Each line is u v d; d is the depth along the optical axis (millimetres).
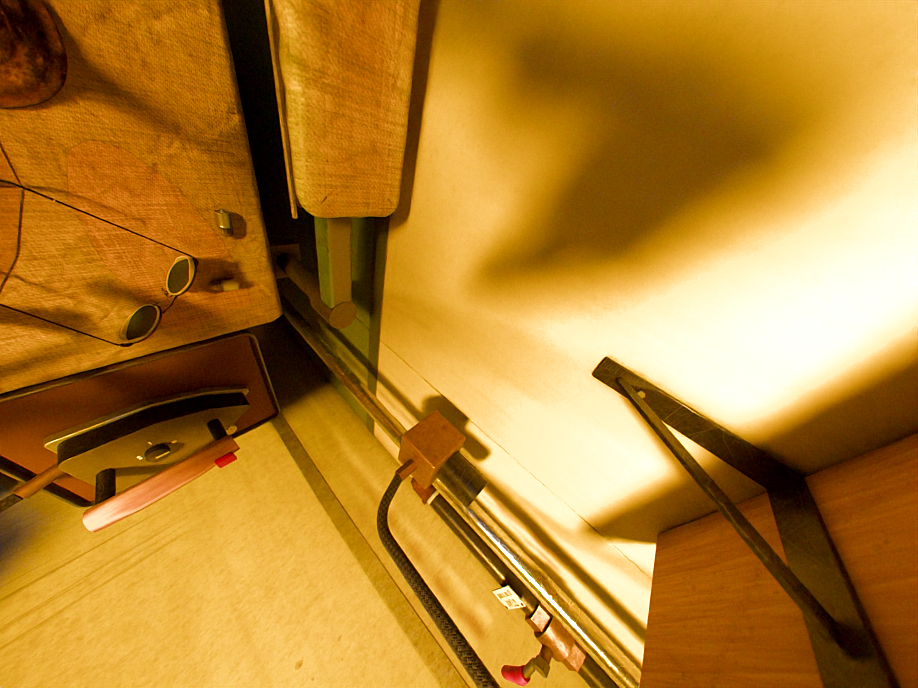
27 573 378
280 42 150
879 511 120
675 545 221
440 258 320
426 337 396
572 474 302
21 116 173
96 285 247
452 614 467
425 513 594
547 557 392
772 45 118
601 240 200
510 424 342
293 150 185
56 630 346
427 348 405
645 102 155
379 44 178
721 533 189
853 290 128
